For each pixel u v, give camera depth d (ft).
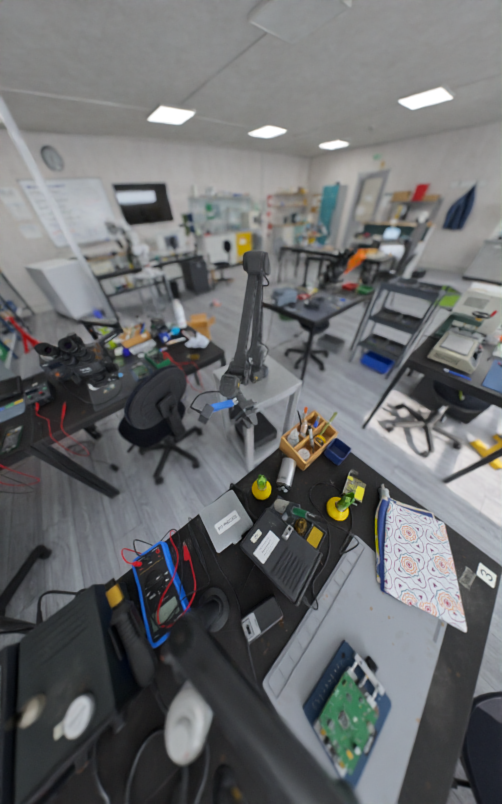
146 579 1.538
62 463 3.148
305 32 5.089
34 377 3.616
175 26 4.830
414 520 1.812
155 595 1.472
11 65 5.525
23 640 1.089
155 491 4.479
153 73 6.482
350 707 1.094
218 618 1.419
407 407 5.440
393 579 1.519
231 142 14.323
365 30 5.228
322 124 11.769
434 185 14.710
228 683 0.729
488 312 3.993
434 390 4.242
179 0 4.207
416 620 1.378
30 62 5.500
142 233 15.025
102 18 4.458
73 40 4.954
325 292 6.467
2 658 1.021
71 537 3.854
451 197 14.358
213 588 1.567
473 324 3.741
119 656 1.079
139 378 3.552
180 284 16.243
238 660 1.301
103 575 3.417
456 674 1.197
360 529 1.826
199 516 1.981
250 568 1.667
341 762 0.972
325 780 0.581
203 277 13.668
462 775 1.978
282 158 18.402
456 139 12.922
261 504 2.039
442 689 1.161
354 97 8.753
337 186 18.337
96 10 4.263
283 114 10.223
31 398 3.119
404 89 8.177
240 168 16.704
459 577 1.532
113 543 3.769
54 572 3.455
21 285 12.404
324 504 2.004
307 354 5.708
